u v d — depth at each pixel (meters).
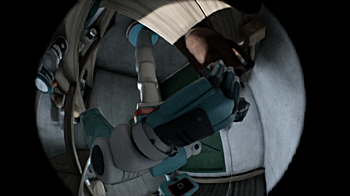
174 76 1.647
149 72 0.422
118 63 1.039
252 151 0.540
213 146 0.996
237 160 0.648
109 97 0.989
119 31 0.591
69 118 0.139
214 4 0.083
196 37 0.146
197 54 0.157
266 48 0.149
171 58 1.265
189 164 1.183
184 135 0.052
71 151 0.096
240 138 0.711
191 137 0.054
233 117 0.051
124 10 0.083
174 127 0.051
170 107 0.053
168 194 0.163
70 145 0.104
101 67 0.955
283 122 0.134
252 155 0.519
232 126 0.817
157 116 0.058
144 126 0.061
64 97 0.177
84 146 0.481
